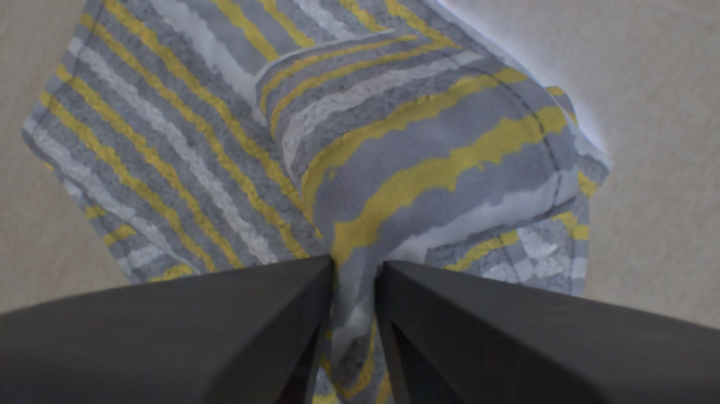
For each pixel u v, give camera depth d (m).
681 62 0.204
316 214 0.094
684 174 0.216
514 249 0.162
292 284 0.059
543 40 0.203
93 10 0.167
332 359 0.098
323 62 0.125
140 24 0.163
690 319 0.233
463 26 0.189
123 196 0.202
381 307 0.092
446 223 0.094
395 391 0.079
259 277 0.062
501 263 0.164
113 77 0.184
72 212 0.226
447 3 0.200
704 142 0.212
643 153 0.214
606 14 0.200
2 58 0.209
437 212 0.091
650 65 0.204
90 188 0.199
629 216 0.221
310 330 0.069
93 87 0.188
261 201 0.184
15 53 0.209
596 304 0.050
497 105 0.096
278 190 0.180
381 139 0.092
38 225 0.228
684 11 0.199
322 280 0.079
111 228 0.223
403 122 0.094
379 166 0.088
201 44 0.164
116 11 0.163
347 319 0.086
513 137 0.094
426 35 0.186
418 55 0.121
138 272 0.229
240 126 0.174
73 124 0.193
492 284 0.063
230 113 0.175
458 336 0.050
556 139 0.096
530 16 0.201
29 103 0.214
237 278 0.060
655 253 0.225
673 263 0.226
